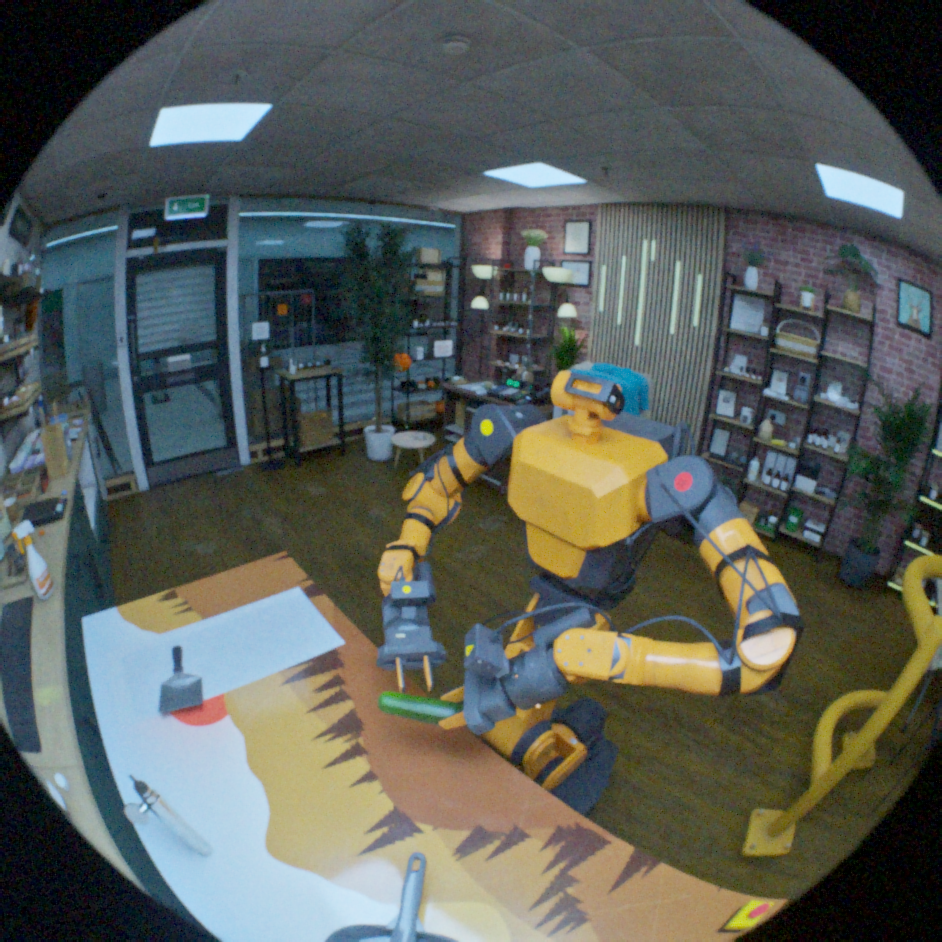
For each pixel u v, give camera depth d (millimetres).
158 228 2848
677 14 644
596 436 792
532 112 1738
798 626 448
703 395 3508
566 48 1059
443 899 467
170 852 411
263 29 765
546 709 996
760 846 951
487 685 663
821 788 839
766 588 498
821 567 2739
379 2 752
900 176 886
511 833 596
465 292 5179
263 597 1146
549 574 889
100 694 697
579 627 647
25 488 1300
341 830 574
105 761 647
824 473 2857
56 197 1488
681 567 2817
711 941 268
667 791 1337
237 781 622
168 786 556
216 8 465
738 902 358
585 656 579
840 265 2354
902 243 1809
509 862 541
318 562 2718
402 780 692
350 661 969
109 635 880
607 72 1202
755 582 533
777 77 783
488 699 636
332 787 657
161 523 2943
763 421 3182
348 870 500
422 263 4260
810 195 1914
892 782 872
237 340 3663
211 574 2471
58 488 1423
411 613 820
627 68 1132
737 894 381
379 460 4322
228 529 2976
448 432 4157
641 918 398
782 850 884
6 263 960
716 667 501
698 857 1019
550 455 799
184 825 415
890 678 1578
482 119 1890
